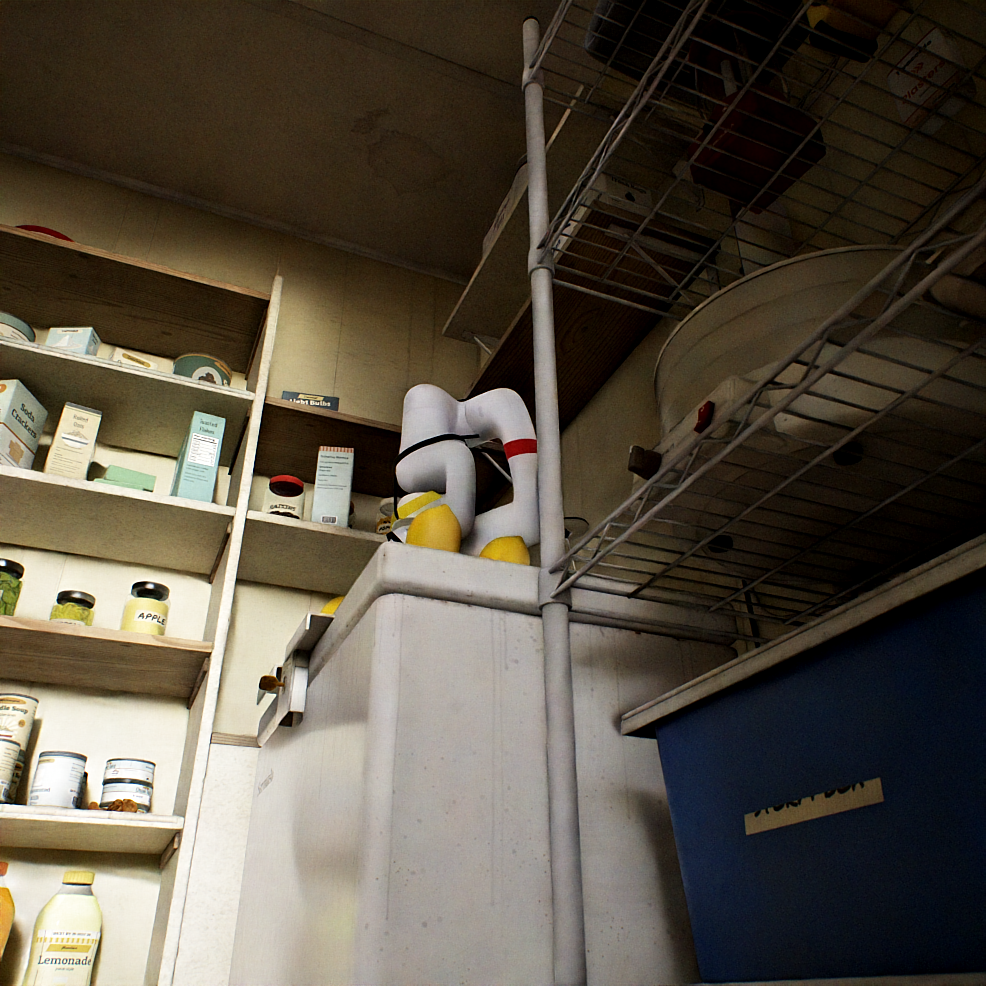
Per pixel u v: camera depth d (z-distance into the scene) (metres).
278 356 2.333
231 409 1.902
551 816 0.760
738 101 0.912
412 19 2.024
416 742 0.862
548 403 0.974
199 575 1.970
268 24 2.034
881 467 0.724
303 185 2.431
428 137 2.298
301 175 2.402
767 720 0.630
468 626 0.945
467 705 0.901
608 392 1.775
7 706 1.580
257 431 1.838
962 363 0.686
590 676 0.974
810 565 0.860
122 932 1.600
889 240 1.086
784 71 1.413
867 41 0.866
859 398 0.673
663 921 0.873
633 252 1.483
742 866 0.631
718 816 0.662
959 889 0.476
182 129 2.275
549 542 0.887
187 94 2.189
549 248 1.053
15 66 2.123
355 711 0.930
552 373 0.998
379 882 0.790
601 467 1.738
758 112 0.934
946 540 0.804
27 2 1.988
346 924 0.804
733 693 0.668
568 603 0.854
